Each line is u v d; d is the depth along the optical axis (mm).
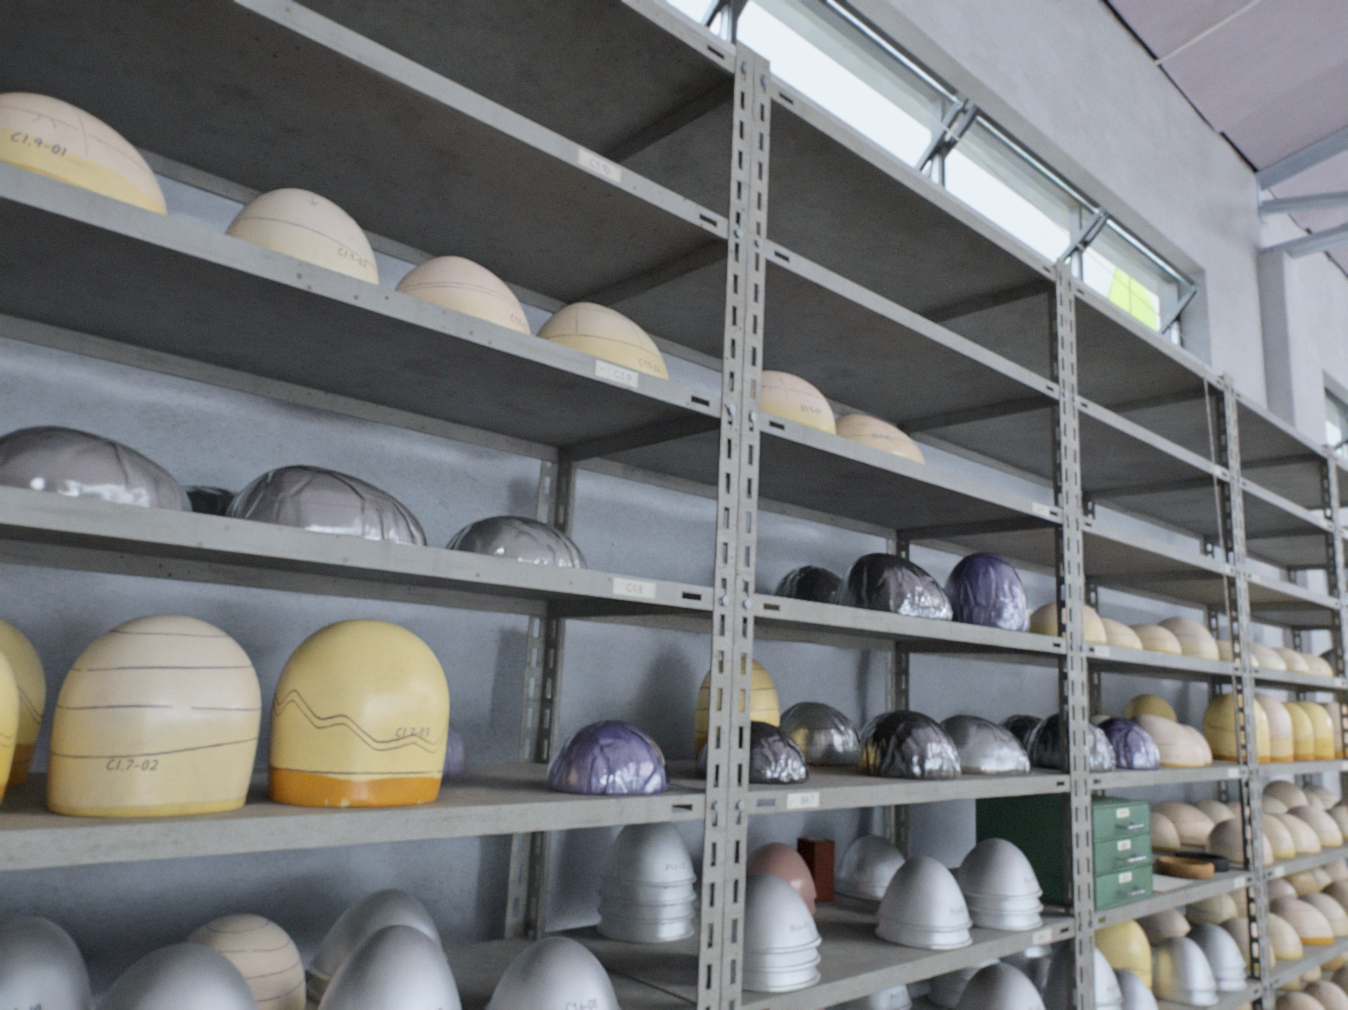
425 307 1070
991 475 2952
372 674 1017
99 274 1041
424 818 1004
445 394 1425
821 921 1768
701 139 1708
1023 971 2218
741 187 1453
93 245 969
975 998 1801
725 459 1364
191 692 898
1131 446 2549
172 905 1329
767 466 1783
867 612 1551
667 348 1932
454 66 1537
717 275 1617
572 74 1543
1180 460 2667
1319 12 4126
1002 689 2859
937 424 2354
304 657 1022
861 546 2471
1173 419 3217
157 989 881
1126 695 3418
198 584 1397
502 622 1732
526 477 1801
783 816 2168
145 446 1369
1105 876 2019
